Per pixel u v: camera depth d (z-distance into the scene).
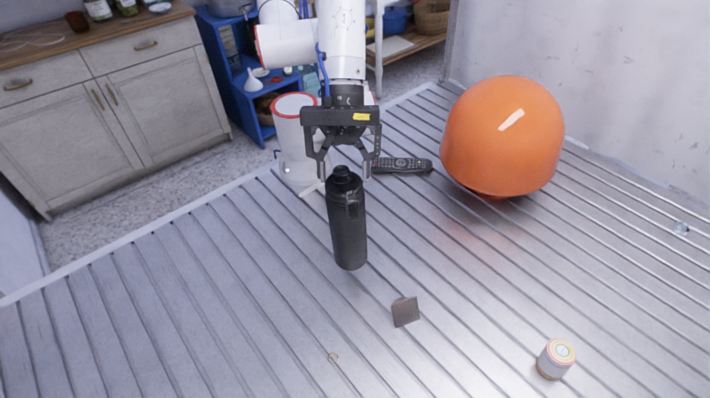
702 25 0.855
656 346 0.774
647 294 0.852
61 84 1.882
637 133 1.076
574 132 1.215
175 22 2.042
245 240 0.991
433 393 0.729
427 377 0.748
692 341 0.780
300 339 0.809
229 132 2.623
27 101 1.836
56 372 0.779
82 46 1.830
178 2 2.121
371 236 0.987
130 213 2.247
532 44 1.177
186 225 1.033
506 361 0.769
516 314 0.843
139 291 0.900
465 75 1.421
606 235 0.965
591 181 1.094
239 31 2.626
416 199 1.069
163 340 0.817
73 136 2.038
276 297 0.877
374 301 0.876
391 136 1.264
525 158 0.890
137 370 0.776
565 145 1.204
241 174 2.444
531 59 1.202
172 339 0.818
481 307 0.844
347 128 0.682
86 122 2.041
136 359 0.791
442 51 3.470
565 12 1.059
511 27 1.208
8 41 1.848
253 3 2.329
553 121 0.889
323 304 0.861
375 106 0.628
